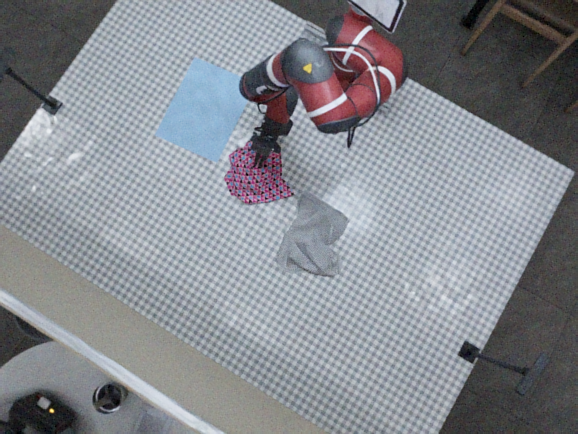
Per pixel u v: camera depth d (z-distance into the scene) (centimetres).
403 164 175.5
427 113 178.6
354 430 161.2
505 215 172.6
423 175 174.9
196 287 168.7
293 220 172.3
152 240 171.2
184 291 168.5
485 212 172.8
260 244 171.0
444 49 260.3
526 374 121.0
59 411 139.4
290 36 183.4
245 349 165.4
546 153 251.2
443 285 168.7
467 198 173.6
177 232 171.7
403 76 137.6
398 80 134.7
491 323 166.7
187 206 173.1
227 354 165.1
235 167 169.8
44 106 177.8
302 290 168.5
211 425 99.4
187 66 181.5
